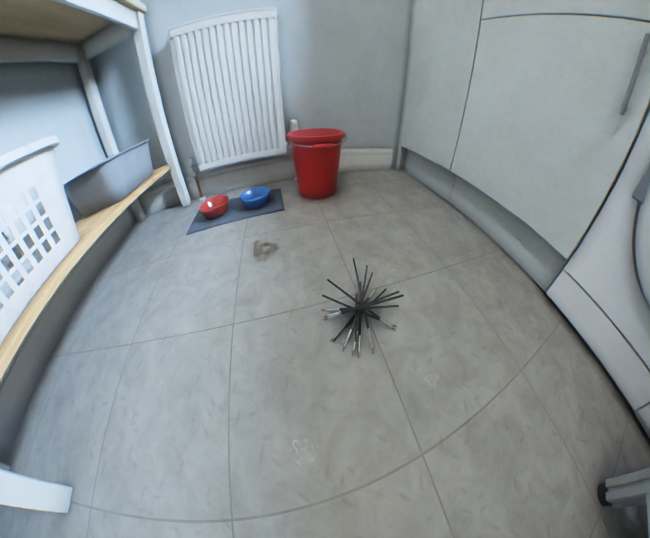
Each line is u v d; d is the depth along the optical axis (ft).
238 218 2.433
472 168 2.099
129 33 1.140
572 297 1.123
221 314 1.405
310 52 2.327
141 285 1.589
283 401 1.008
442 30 1.772
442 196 2.998
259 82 2.207
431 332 1.302
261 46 1.930
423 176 3.372
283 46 2.174
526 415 0.800
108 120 1.706
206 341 1.236
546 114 1.017
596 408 0.632
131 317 1.308
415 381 1.072
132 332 1.207
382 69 2.710
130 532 0.385
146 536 0.406
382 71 2.732
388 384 1.072
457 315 1.390
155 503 0.528
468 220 2.504
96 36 0.906
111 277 1.663
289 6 1.831
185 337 1.241
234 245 2.030
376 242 2.051
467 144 2.075
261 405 0.983
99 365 0.948
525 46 0.941
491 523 0.489
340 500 0.679
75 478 0.407
